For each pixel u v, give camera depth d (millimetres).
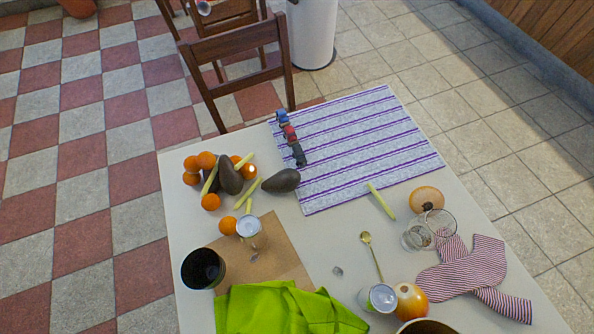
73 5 2263
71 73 2051
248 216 555
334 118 834
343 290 605
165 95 1920
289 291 596
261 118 1799
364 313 582
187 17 2357
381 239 657
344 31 2215
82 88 1973
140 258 1380
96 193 1563
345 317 572
